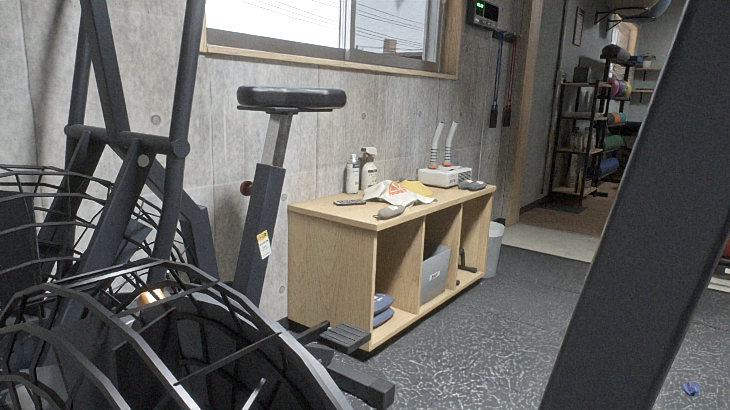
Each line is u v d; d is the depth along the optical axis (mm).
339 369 1529
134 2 1220
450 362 1701
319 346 1526
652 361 145
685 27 128
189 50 795
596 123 4862
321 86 1819
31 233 760
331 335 1217
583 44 4687
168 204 812
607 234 147
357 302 1647
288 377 372
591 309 153
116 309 498
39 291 362
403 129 2328
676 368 1720
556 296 2317
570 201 4572
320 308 1758
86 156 959
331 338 1205
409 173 2440
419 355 1739
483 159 3170
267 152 1233
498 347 1817
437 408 1446
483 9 2701
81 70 1010
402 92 2269
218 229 1542
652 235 140
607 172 5207
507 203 3520
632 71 6892
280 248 1782
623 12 4692
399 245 1903
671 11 6845
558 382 163
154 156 877
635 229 142
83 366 290
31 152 1091
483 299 2249
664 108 133
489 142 3205
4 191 793
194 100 1400
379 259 1972
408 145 2389
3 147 1047
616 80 4790
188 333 447
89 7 832
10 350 363
